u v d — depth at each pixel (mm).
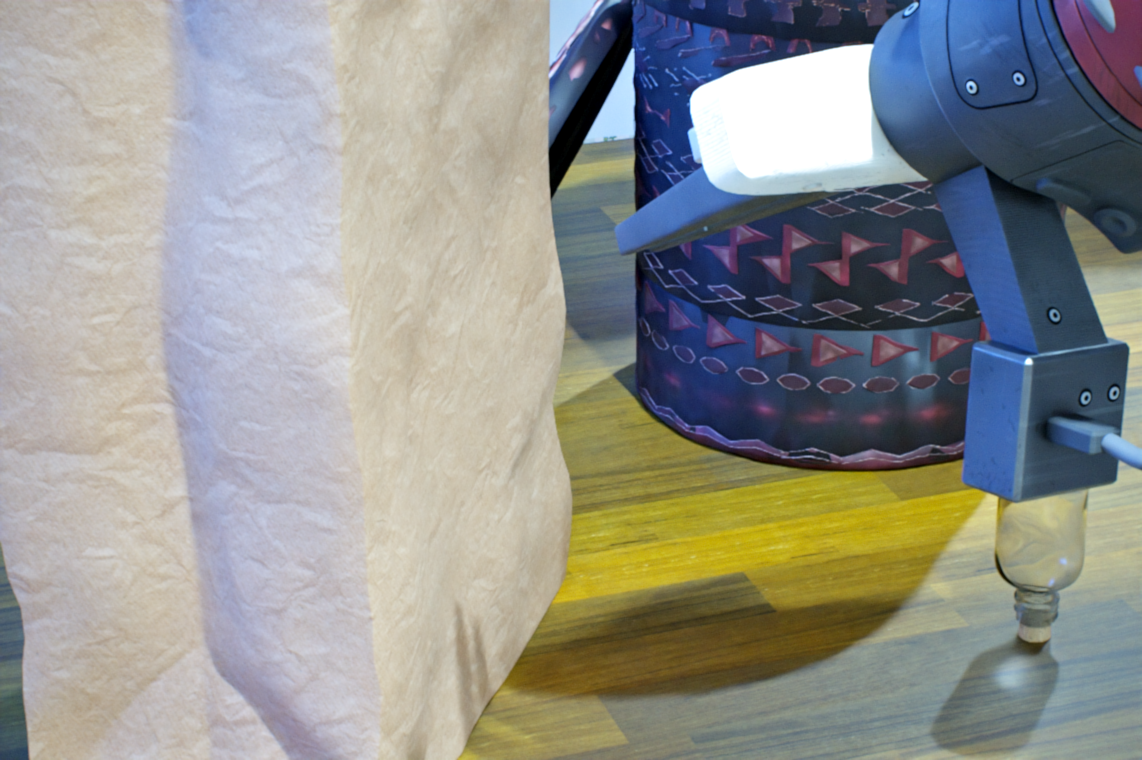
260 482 971
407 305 985
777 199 816
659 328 1388
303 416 949
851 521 1299
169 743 1043
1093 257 1629
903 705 1135
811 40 1263
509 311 1115
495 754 1104
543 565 1198
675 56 1314
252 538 984
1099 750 1098
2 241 959
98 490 996
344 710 1000
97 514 1001
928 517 1301
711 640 1190
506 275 1110
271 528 979
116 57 928
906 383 1331
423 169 980
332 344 929
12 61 927
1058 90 677
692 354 1366
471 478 1086
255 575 991
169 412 987
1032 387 721
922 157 743
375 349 962
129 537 1005
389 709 1001
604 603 1225
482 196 1071
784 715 1129
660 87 1333
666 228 853
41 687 1038
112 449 988
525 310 1132
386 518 979
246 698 1029
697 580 1244
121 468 993
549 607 1222
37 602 1022
